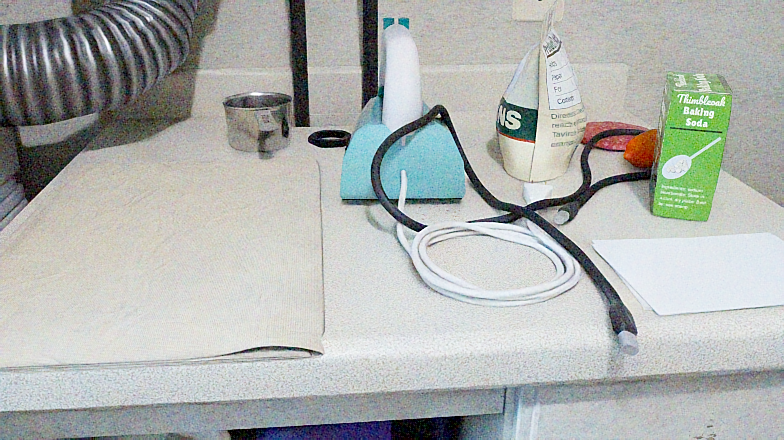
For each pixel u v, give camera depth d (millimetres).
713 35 968
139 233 565
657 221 607
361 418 494
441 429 652
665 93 621
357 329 444
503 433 513
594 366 446
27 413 422
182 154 773
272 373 423
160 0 752
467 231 575
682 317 457
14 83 659
